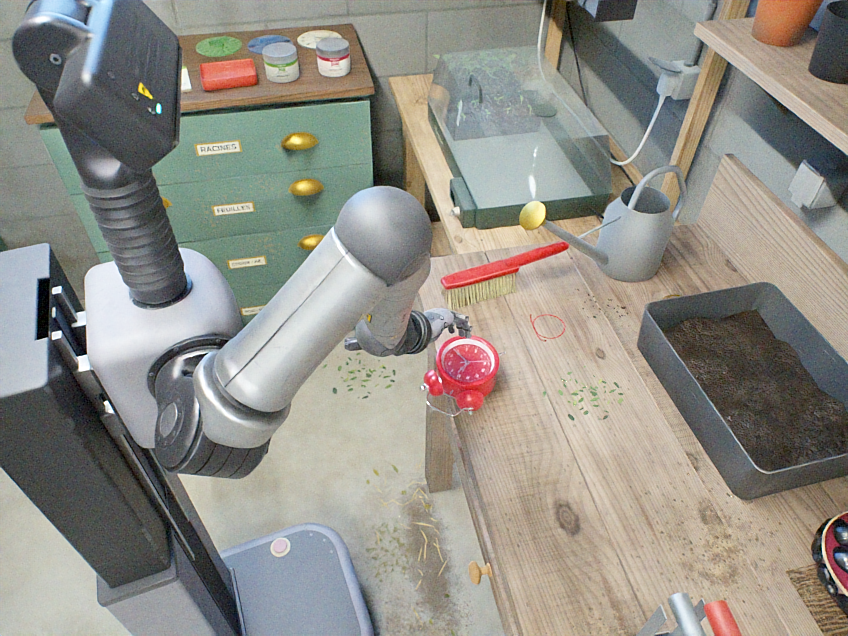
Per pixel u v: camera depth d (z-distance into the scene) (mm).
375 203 550
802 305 1177
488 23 2044
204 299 713
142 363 673
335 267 562
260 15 1880
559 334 1210
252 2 1850
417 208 564
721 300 1175
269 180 1806
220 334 702
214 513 1862
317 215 1927
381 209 547
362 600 1461
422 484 1938
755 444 1000
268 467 1972
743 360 1121
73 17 493
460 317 1005
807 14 991
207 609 1080
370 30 1980
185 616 1004
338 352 2306
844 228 1092
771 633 837
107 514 774
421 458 2002
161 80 535
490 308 1257
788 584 883
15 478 673
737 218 1320
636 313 1252
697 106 1349
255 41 1835
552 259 1364
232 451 634
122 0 557
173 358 674
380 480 1945
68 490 718
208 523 1840
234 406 609
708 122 1409
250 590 1466
